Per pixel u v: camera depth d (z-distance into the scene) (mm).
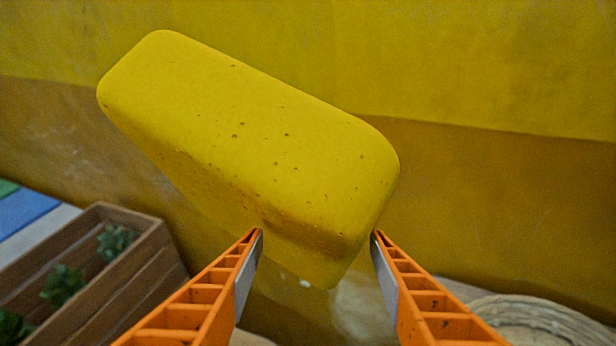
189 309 94
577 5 372
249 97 142
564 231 508
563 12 381
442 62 467
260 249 156
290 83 603
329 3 498
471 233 586
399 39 478
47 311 1052
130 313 968
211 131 136
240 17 582
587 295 543
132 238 1113
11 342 835
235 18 587
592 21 373
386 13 468
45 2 815
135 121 146
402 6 455
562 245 520
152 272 1016
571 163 456
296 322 1046
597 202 465
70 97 991
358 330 906
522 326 553
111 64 818
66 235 1071
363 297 822
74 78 928
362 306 843
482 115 478
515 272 584
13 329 843
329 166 127
